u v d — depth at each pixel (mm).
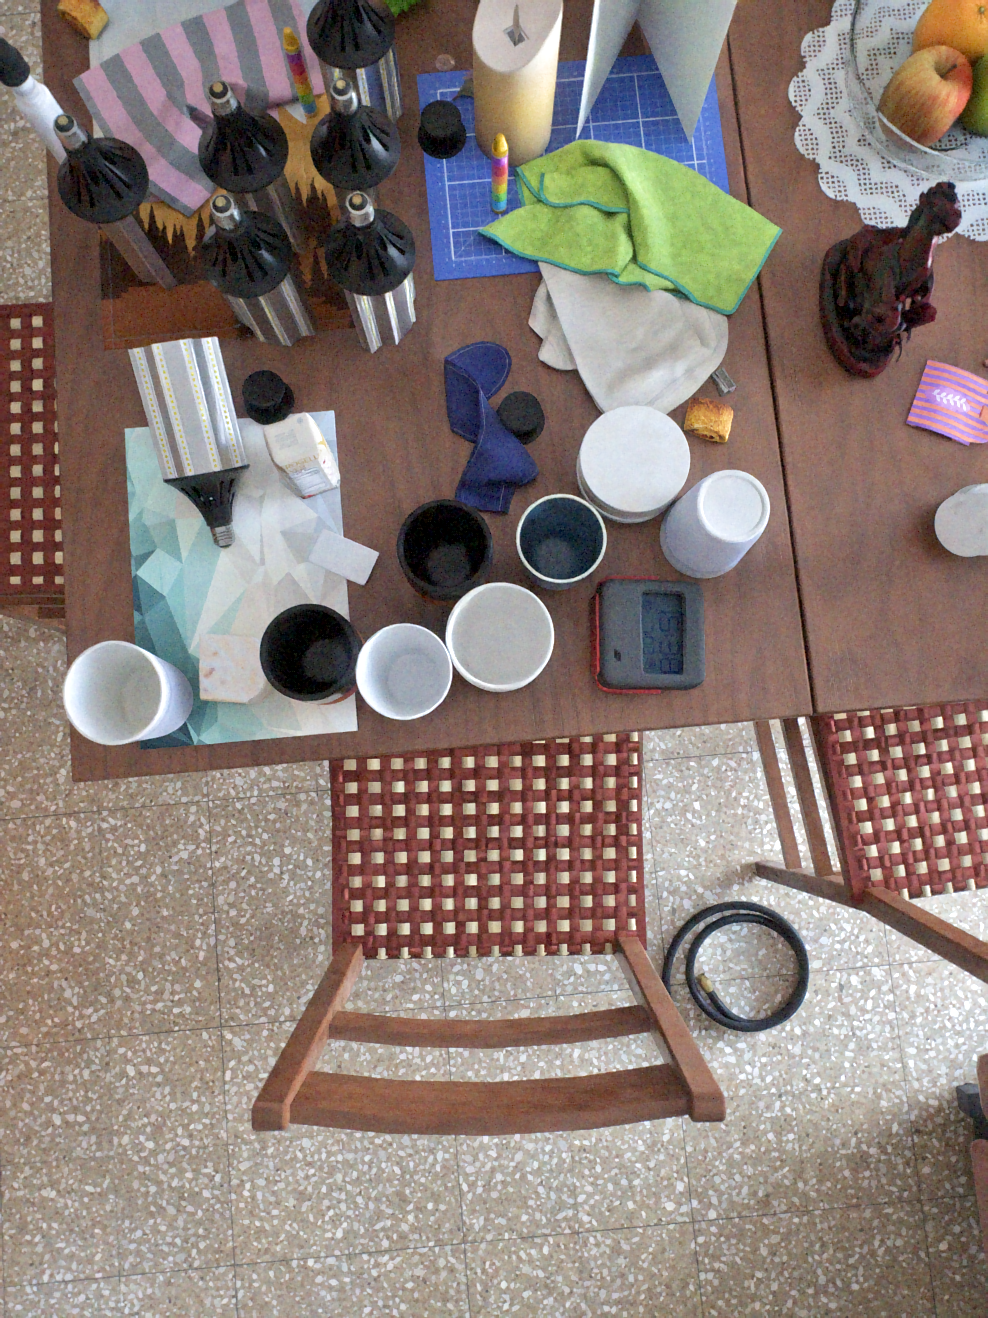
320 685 786
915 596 807
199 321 834
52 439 1144
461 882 1084
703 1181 1484
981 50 798
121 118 854
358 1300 1465
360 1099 712
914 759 1100
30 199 1668
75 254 842
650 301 805
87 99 857
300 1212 1480
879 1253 1471
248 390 799
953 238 842
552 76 758
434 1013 1513
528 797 1094
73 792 1553
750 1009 1512
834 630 803
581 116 827
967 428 819
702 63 771
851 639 803
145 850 1542
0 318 1163
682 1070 719
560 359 823
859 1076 1501
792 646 802
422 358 831
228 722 791
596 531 742
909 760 1098
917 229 698
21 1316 1464
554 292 820
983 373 828
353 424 824
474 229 842
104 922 1530
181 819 1548
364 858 1087
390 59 787
